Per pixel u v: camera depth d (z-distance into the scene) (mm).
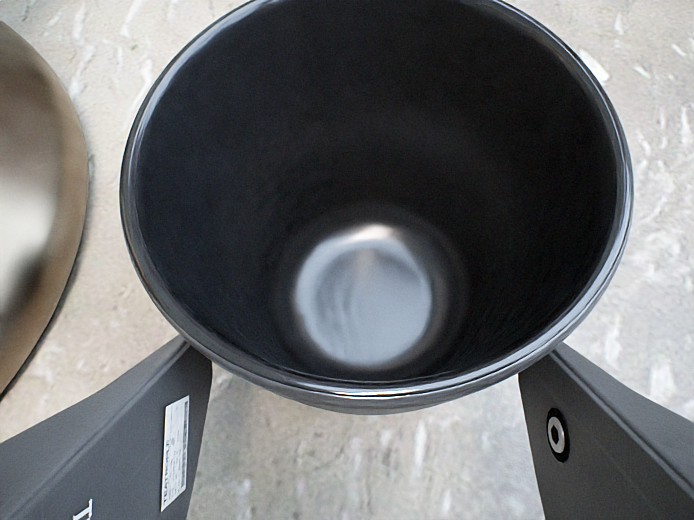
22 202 154
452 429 146
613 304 160
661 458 57
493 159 122
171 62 96
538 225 109
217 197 117
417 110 128
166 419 79
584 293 74
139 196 86
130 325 162
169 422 80
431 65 116
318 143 136
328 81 122
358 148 141
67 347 160
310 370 142
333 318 154
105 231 176
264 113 120
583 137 93
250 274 136
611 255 76
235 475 143
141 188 87
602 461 68
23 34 217
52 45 214
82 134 185
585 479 73
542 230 107
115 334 161
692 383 150
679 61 201
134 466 70
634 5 214
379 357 148
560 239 97
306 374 72
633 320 158
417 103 126
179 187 101
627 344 155
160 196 93
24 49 186
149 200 89
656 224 171
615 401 68
